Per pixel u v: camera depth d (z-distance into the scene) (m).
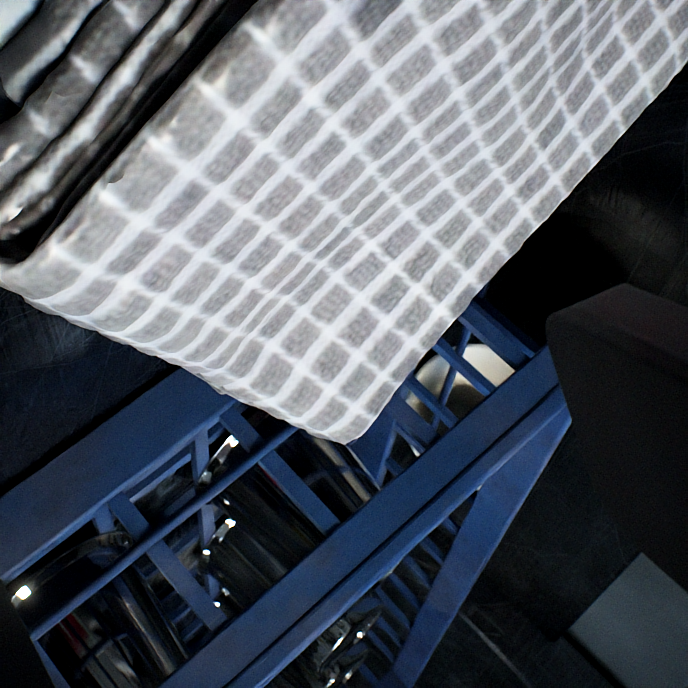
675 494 0.073
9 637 0.078
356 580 0.305
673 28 0.246
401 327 0.249
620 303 0.080
